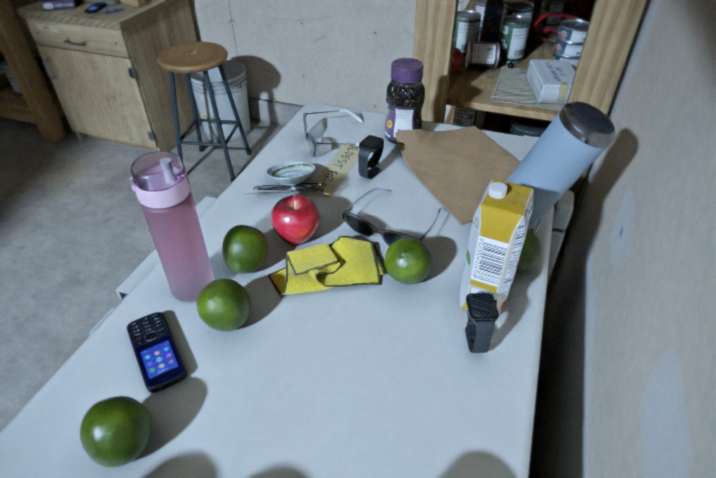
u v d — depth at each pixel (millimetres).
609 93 1116
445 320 727
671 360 510
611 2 1008
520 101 1274
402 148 1035
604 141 668
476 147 1074
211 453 581
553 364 1181
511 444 588
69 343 1824
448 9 1117
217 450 584
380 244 850
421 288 774
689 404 449
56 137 2864
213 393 640
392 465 570
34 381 1706
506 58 1449
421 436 596
